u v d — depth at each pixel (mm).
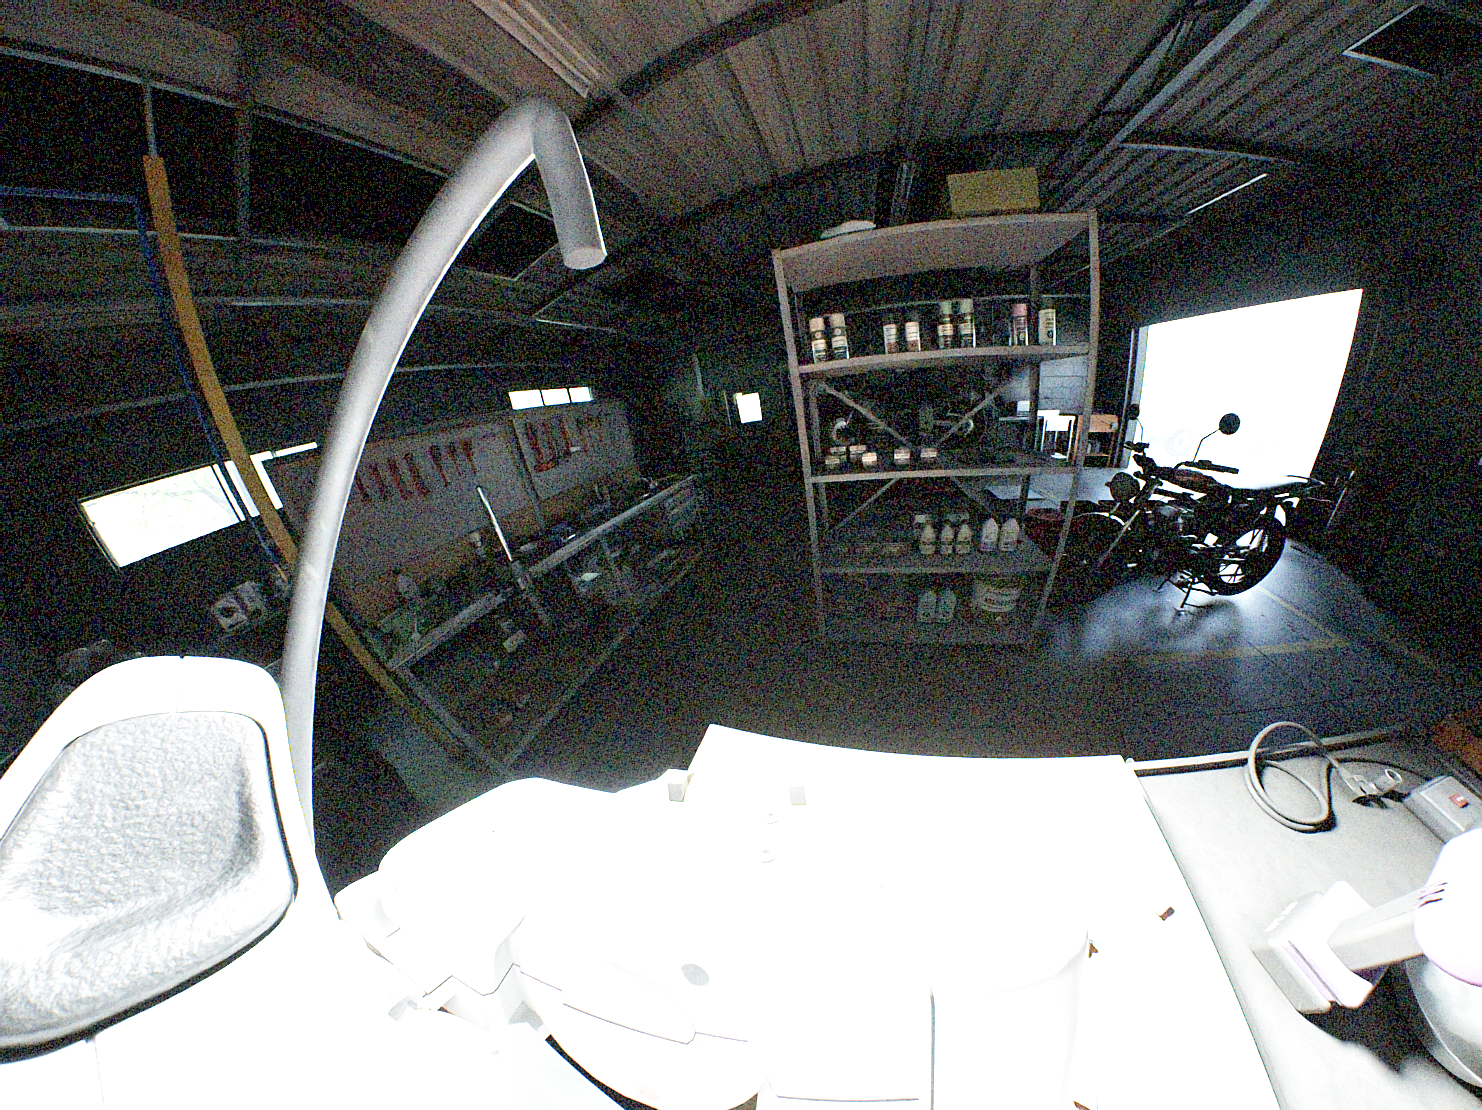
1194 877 128
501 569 1282
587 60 517
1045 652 1271
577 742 1290
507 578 1131
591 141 1080
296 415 1411
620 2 438
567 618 2104
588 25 485
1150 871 138
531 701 1338
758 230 2474
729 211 2119
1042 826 222
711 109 1046
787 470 5721
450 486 1273
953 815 66
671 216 2044
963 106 990
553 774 1122
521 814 76
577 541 1503
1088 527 1270
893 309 4338
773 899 51
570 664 1595
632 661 1834
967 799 71
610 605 2011
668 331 5349
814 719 1291
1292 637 653
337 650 1669
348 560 827
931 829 63
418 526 1122
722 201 1935
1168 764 235
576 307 3271
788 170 1643
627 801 93
